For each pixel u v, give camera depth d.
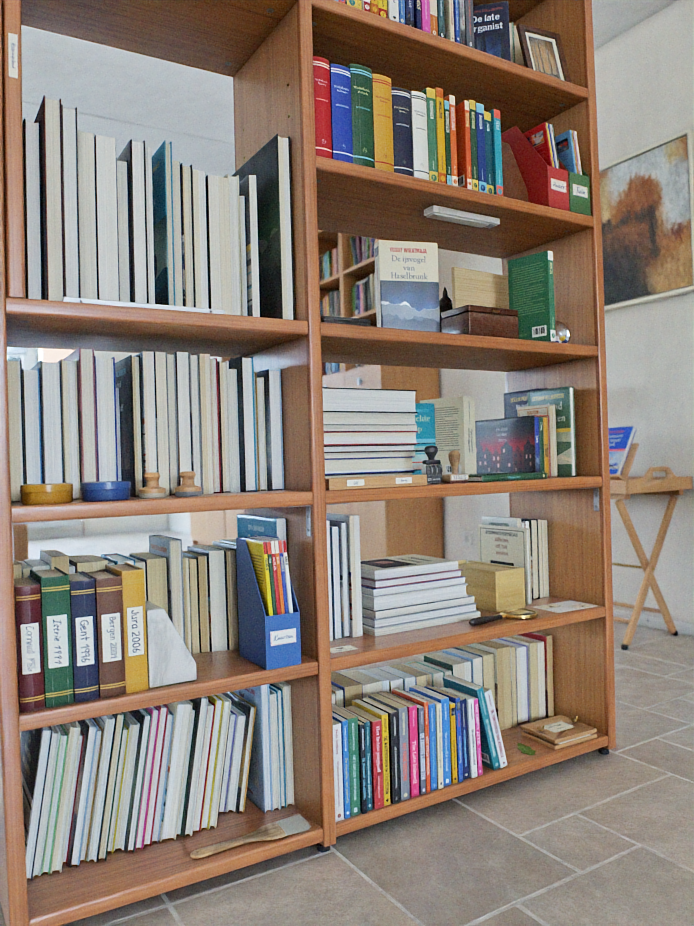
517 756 1.719
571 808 1.566
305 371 1.415
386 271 1.606
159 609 1.263
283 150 1.437
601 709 1.843
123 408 1.400
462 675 1.846
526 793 1.645
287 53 1.447
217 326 1.309
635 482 2.805
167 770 1.376
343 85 1.460
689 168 2.933
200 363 1.400
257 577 1.391
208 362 1.409
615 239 3.261
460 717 1.592
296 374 1.447
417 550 4.315
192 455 1.391
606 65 3.318
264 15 1.447
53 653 1.168
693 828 1.458
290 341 1.466
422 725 1.537
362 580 1.684
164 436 1.367
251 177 1.444
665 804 1.565
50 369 1.280
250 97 1.603
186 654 1.285
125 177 1.320
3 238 1.124
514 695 1.916
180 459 1.383
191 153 4.382
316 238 1.410
